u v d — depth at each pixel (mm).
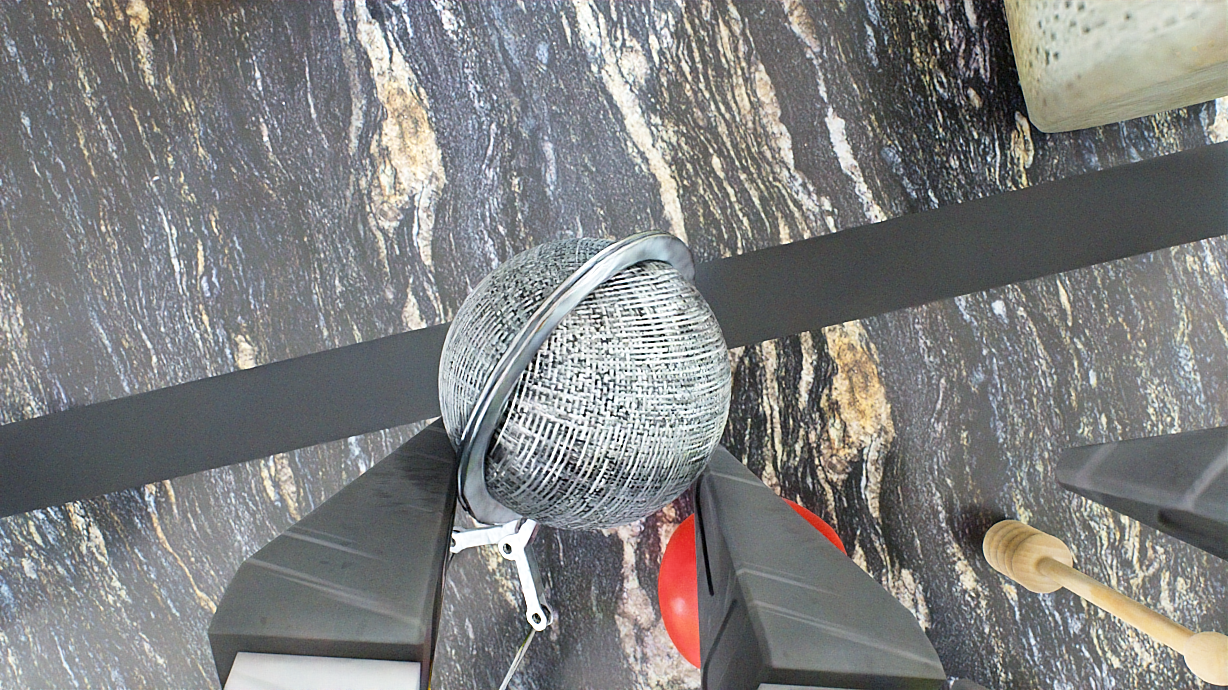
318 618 101
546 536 301
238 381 299
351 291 298
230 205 297
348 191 297
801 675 108
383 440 300
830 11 295
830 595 121
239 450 299
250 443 299
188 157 297
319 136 297
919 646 114
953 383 299
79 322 298
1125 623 301
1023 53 246
